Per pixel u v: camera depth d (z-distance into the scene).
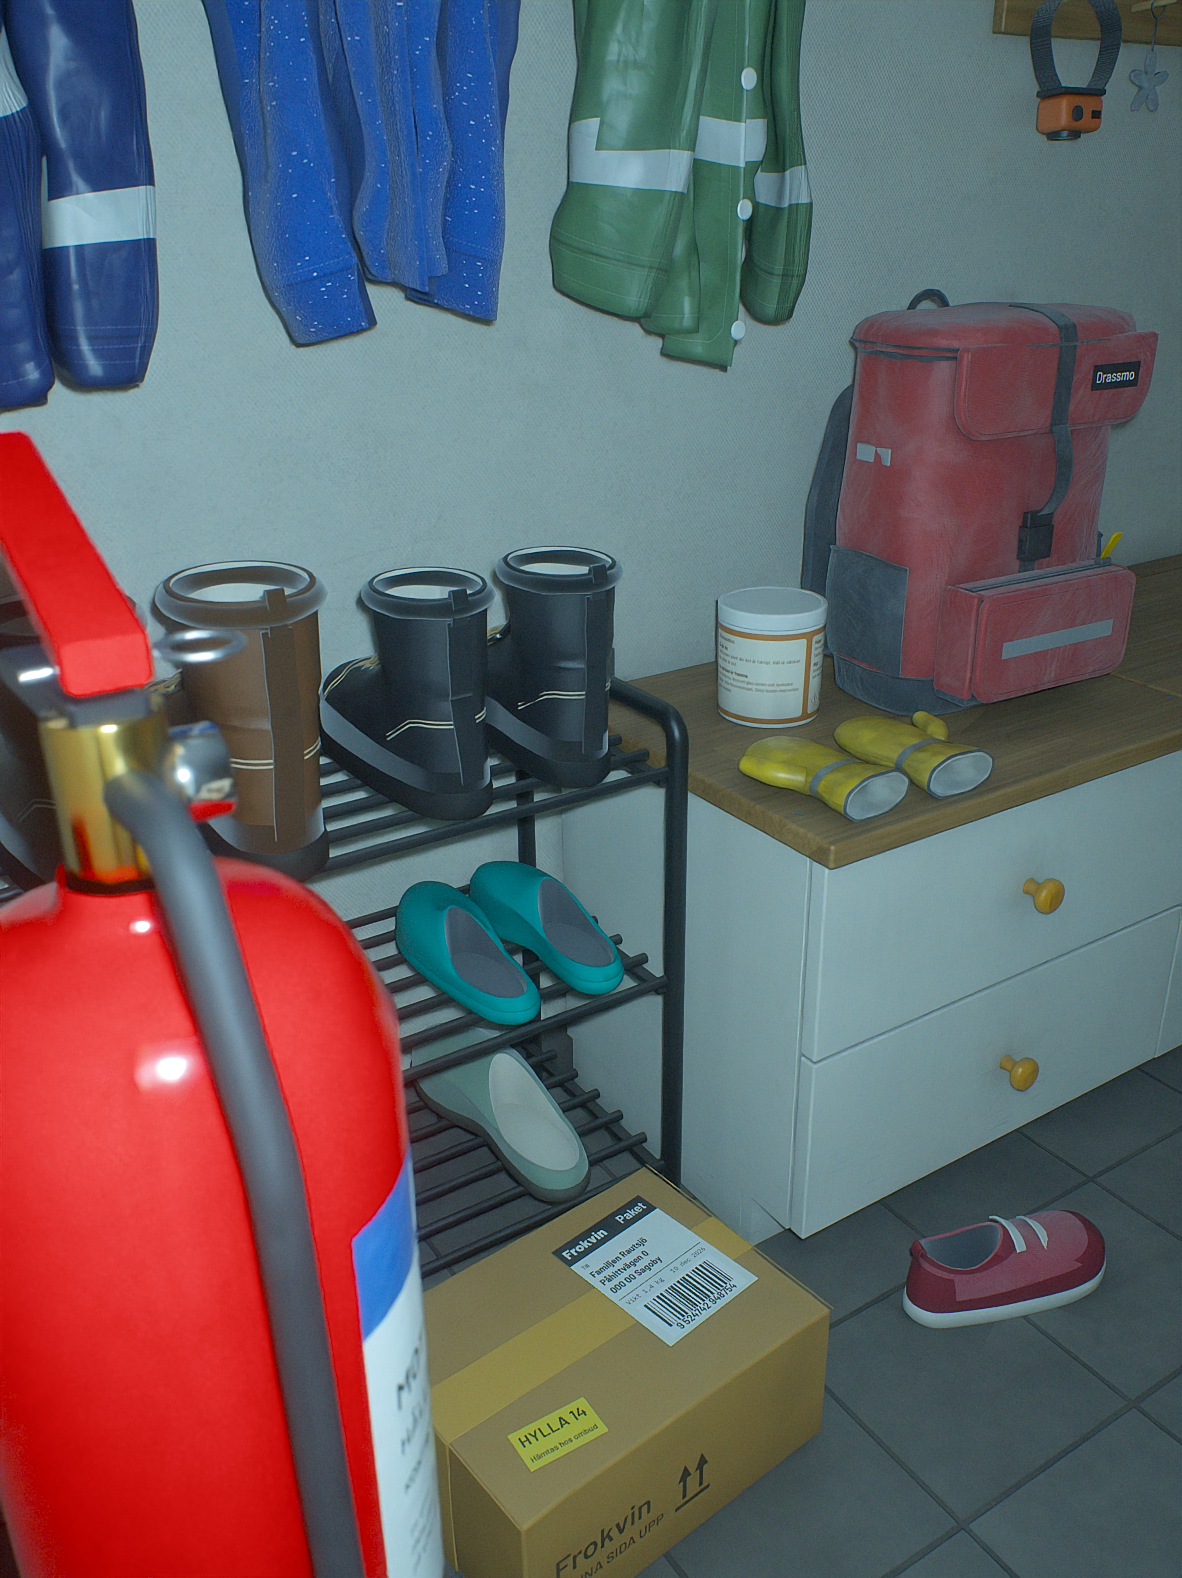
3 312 0.812
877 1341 1.173
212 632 0.400
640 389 1.289
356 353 1.125
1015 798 1.130
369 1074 0.392
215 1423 0.383
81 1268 0.355
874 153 1.347
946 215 1.425
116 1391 0.372
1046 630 1.211
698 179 1.074
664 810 1.228
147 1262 0.356
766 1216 1.277
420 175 0.919
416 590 1.022
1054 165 1.485
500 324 1.188
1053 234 1.519
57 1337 0.366
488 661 1.097
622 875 1.320
